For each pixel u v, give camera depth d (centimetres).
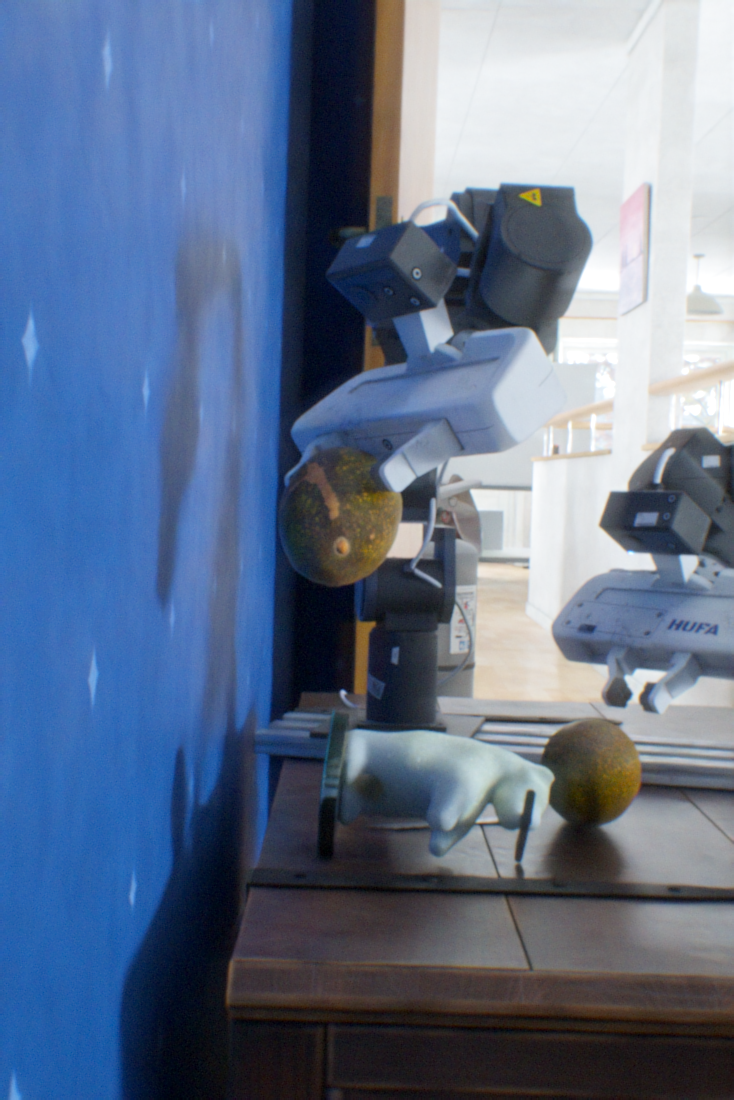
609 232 994.0
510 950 77.0
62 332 54.1
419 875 90.0
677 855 98.3
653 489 110.3
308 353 270.8
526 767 95.2
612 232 993.7
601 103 660.9
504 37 567.7
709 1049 74.5
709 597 109.8
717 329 1306.1
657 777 120.8
